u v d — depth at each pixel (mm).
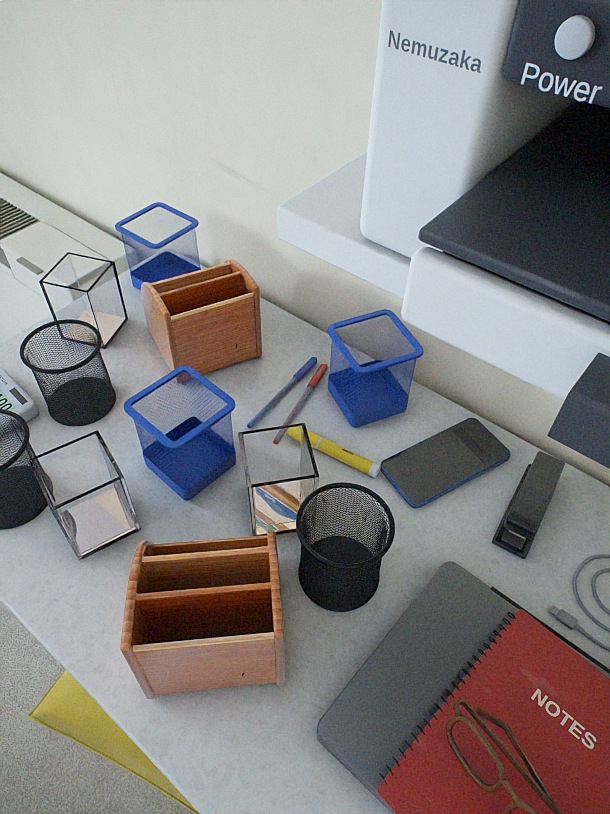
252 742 534
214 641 478
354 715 532
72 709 733
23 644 1321
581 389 207
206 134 834
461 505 698
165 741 534
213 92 781
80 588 624
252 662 518
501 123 264
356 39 616
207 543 590
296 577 636
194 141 858
